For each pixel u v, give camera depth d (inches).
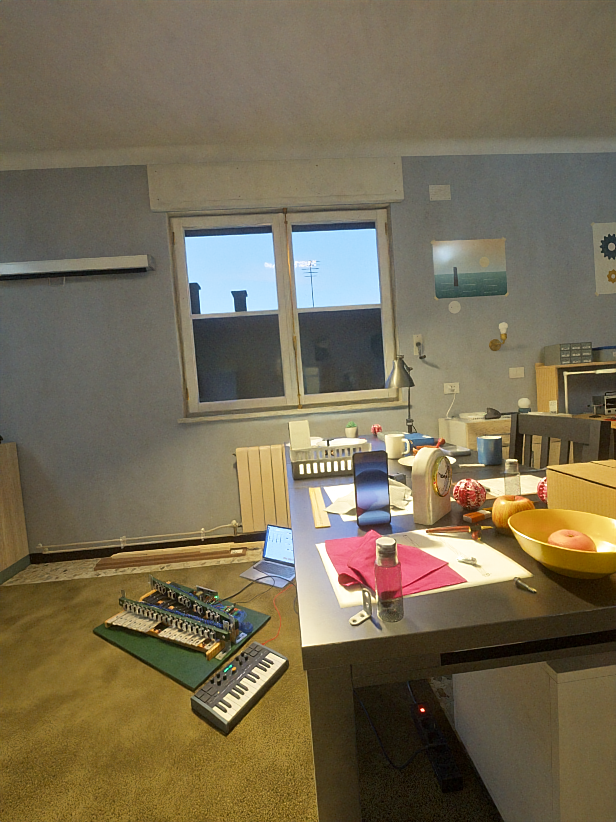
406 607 18.42
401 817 33.17
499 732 30.51
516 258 102.98
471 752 36.03
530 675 25.81
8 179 92.35
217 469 99.55
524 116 90.68
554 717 23.58
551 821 24.50
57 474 96.54
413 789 35.47
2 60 65.76
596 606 17.25
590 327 105.52
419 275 101.18
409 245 100.60
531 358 104.63
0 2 56.21
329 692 18.32
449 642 16.57
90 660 57.38
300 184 95.69
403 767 36.97
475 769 37.24
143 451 97.90
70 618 69.45
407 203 100.04
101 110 79.21
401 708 44.72
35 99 74.84
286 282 99.29
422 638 16.47
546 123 93.73
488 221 101.91
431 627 16.74
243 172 94.51
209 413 101.64
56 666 56.47
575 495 25.46
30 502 96.35
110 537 98.28
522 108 87.88
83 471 96.99
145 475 98.22
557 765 23.57
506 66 75.51
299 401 101.01
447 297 102.00
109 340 95.97
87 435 96.65
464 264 101.93
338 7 61.35
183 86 74.83
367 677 18.47
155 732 43.81
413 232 100.52
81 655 58.66
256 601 70.77
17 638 64.24
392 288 103.42
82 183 93.71
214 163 94.18
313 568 23.27
